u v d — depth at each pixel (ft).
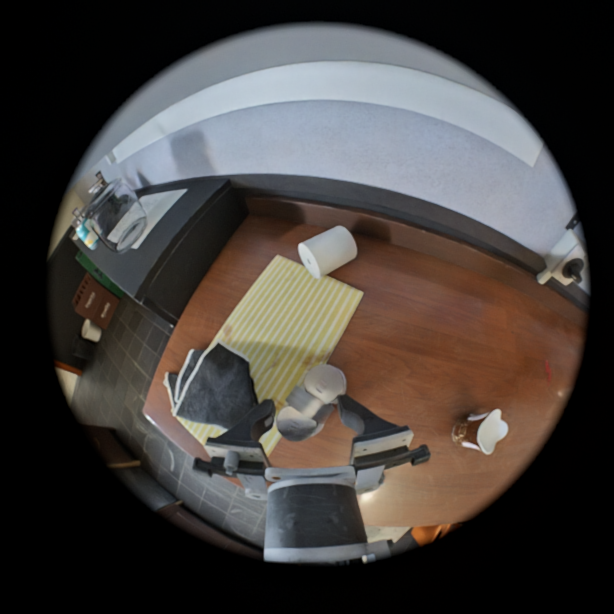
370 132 0.788
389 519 0.507
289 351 1.022
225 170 1.279
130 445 2.553
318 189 1.222
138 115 0.336
